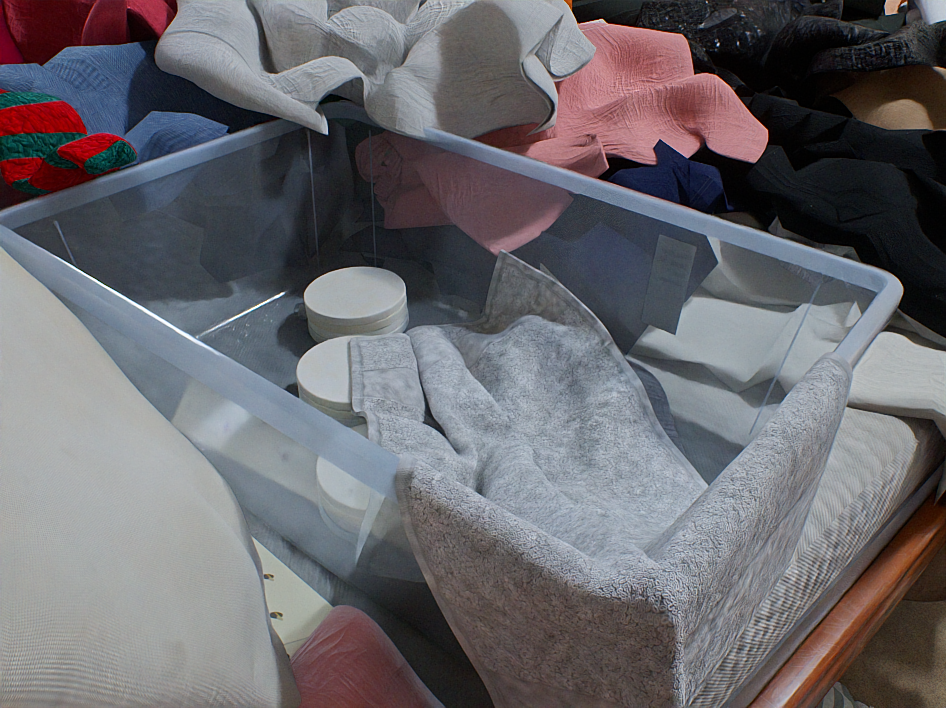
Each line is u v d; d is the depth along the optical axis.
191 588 0.386
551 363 0.774
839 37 1.082
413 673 0.492
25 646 0.285
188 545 0.395
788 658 0.790
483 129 0.881
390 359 0.752
